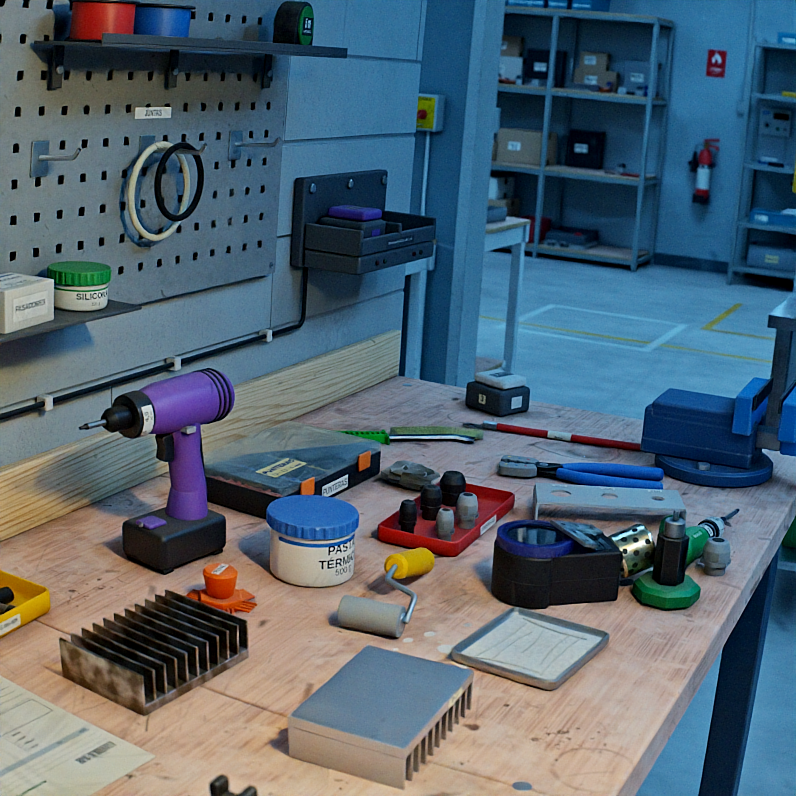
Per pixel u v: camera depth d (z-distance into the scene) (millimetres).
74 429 1352
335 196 1843
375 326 2070
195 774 847
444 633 1159
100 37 1175
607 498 1602
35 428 1284
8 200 1182
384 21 1952
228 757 880
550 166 9742
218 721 933
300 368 1810
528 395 1974
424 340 4242
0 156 1161
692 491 1657
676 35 9564
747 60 9386
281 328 1785
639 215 9305
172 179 1458
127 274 1396
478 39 4052
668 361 6484
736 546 1462
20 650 985
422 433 1782
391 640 1131
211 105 1514
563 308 7683
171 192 1460
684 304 8192
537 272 8951
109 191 1344
